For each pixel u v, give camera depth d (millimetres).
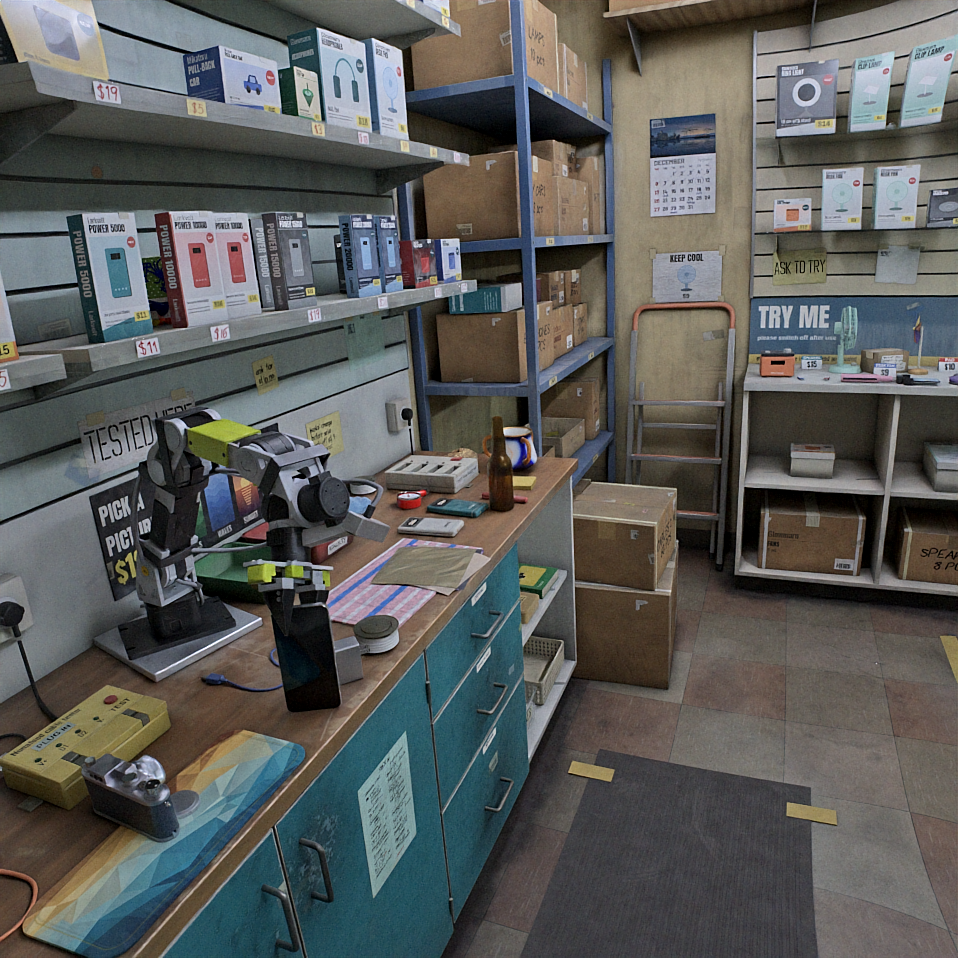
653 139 2821
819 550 2713
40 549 1106
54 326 1098
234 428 1017
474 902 1556
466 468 1905
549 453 2577
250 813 809
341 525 952
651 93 2772
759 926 1433
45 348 949
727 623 2626
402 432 2204
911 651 2345
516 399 3219
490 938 1463
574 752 2016
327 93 1364
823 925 1428
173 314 1068
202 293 1087
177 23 1271
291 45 1348
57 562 1136
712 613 2703
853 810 1711
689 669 2364
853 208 2418
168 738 955
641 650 2251
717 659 2408
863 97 2314
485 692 1478
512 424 3189
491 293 2151
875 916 1443
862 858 1574
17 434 1051
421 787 1214
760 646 2463
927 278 2579
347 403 1909
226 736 949
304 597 988
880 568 2594
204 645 1162
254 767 886
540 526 2181
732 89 2655
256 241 1363
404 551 1493
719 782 1853
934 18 2367
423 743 1212
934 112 2265
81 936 662
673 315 3008
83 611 1188
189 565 1179
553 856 1668
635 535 2158
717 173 2773
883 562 2782
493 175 2045
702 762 1936
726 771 1894
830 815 1699
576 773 1929
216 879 740
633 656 2267
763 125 2637
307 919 908
